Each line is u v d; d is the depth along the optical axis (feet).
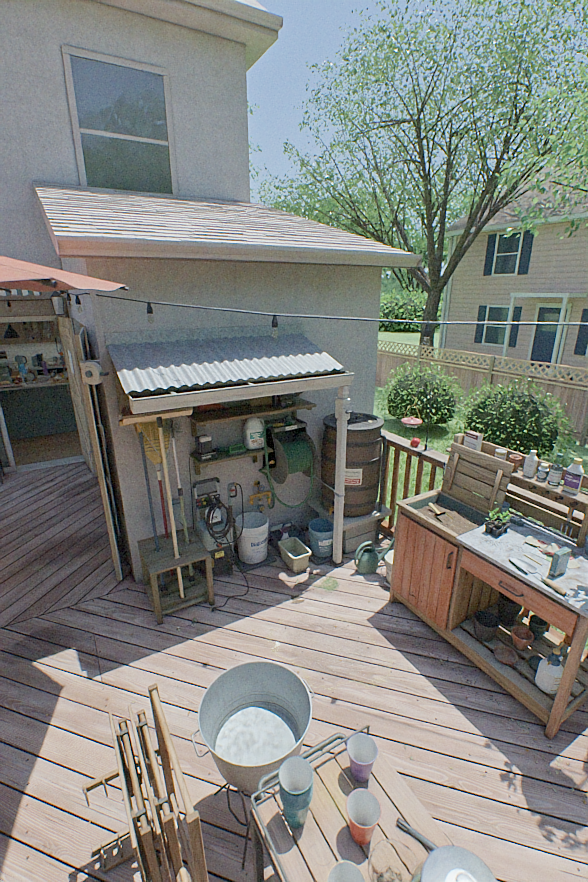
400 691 8.338
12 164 14.553
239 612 10.433
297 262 10.484
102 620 10.165
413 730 7.561
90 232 8.422
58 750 7.216
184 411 9.304
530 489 8.847
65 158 15.251
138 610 10.496
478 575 8.071
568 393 27.677
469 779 6.769
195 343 10.281
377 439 11.891
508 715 7.809
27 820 6.218
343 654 9.197
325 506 12.952
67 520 14.679
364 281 12.433
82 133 15.261
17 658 9.071
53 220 9.022
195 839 4.178
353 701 8.124
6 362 22.390
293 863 3.645
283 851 3.727
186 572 11.412
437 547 8.898
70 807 6.392
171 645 9.445
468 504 9.674
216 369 9.329
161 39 15.612
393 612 10.413
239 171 18.433
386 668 8.844
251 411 10.953
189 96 16.632
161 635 9.722
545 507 8.793
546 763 6.981
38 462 19.755
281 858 3.679
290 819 3.833
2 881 5.532
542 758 7.059
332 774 4.347
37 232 15.487
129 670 8.803
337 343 12.597
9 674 8.682
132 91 15.633
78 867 5.696
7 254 15.231
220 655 9.183
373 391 13.879
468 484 9.613
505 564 7.523
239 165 18.359
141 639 9.608
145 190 16.824
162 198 15.581
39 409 23.051
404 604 10.290
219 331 10.651
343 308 12.340
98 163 15.777
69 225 8.812
